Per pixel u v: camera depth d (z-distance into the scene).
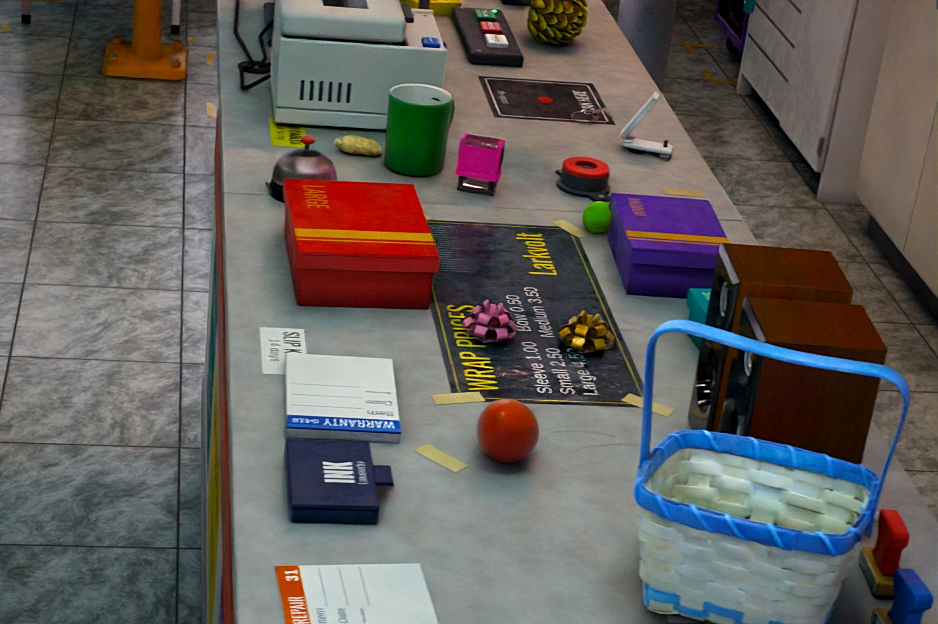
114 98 5.081
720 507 1.588
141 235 4.302
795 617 1.466
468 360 1.893
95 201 4.445
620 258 2.129
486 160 2.275
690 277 2.078
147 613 3.001
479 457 1.722
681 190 2.386
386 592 1.507
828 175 4.958
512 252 2.150
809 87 5.034
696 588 1.483
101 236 4.272
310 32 2.376
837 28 4.843
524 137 2.497
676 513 1.452
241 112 2.459
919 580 1.502
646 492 1.467
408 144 2.302
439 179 2.327
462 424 1.774
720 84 5.801
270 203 2.198
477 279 2.072
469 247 2.148
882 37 4.804
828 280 1.696
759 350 1.459
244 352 1.854
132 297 4.011
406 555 1.562
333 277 1.953
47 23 5.585
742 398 1.618
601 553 1.599
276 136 2.394
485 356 1.906
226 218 2.144
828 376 1.586
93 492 3.303
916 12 4.443
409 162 2.312
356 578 1.520
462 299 2.021
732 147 5.297
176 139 4.863
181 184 4.598
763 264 1.712
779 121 5.469
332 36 2.383
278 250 2.081
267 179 2.263
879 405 3.957
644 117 2.625
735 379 1.647
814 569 1.437
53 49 5.382
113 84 5.179
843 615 1.556
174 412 3.589
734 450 1.580
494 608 1.507
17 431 3.459
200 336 3.884
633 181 2.397
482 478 1.689
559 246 2.181
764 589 1.457
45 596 3.010
